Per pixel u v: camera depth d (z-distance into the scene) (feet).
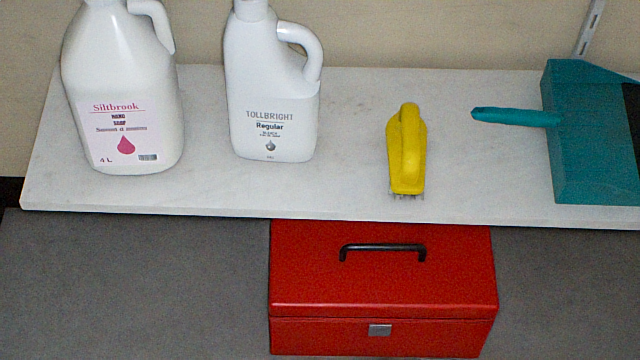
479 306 4.574
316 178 4.045
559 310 5.212
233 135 3.995
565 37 4.211
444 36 4.264
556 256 5.408
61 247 5.632
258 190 4.026
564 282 5.309
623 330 5.122
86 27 3.490
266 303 5.339
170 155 4.021
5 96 4.883
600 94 4.203
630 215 3.850
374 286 4.663
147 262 5.538
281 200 3.989
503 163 4.035
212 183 4.060
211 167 4.110
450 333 4.815
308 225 4.889
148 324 5.305
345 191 3.997
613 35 4.178
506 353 5.084
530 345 5.103
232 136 4.011
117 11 3.458
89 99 3.650
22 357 5.232
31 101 4.902
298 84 3.687
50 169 4.153
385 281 4.675
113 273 5.508
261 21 3.452
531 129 4.130
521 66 4.394
